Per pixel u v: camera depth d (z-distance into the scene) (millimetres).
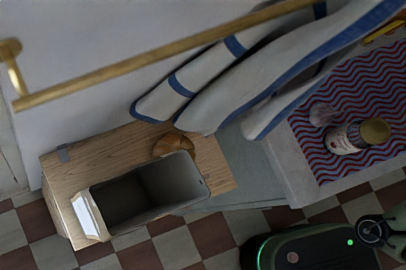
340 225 1416
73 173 857
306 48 411
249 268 1541
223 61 511
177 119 663
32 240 1648
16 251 1641
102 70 314
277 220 1673
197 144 870
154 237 1657
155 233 1659
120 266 1639
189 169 590
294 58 430
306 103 822
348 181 802
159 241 1655
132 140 869
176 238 1657
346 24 365
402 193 1697
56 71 417
